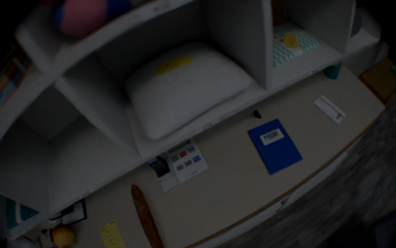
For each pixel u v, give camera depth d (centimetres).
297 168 67.0
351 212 123.9
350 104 72.8
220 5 38.5
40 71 21.6
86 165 48.0
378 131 146.0
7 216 44.6
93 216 76.5
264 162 70.1
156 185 77.1
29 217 43.3
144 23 45.9
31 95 20.5
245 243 138.4
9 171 33.5
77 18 16.6
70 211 69.6
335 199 134.0
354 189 131.7
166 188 73.1
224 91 41.5
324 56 47.5
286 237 132.3
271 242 133.6
